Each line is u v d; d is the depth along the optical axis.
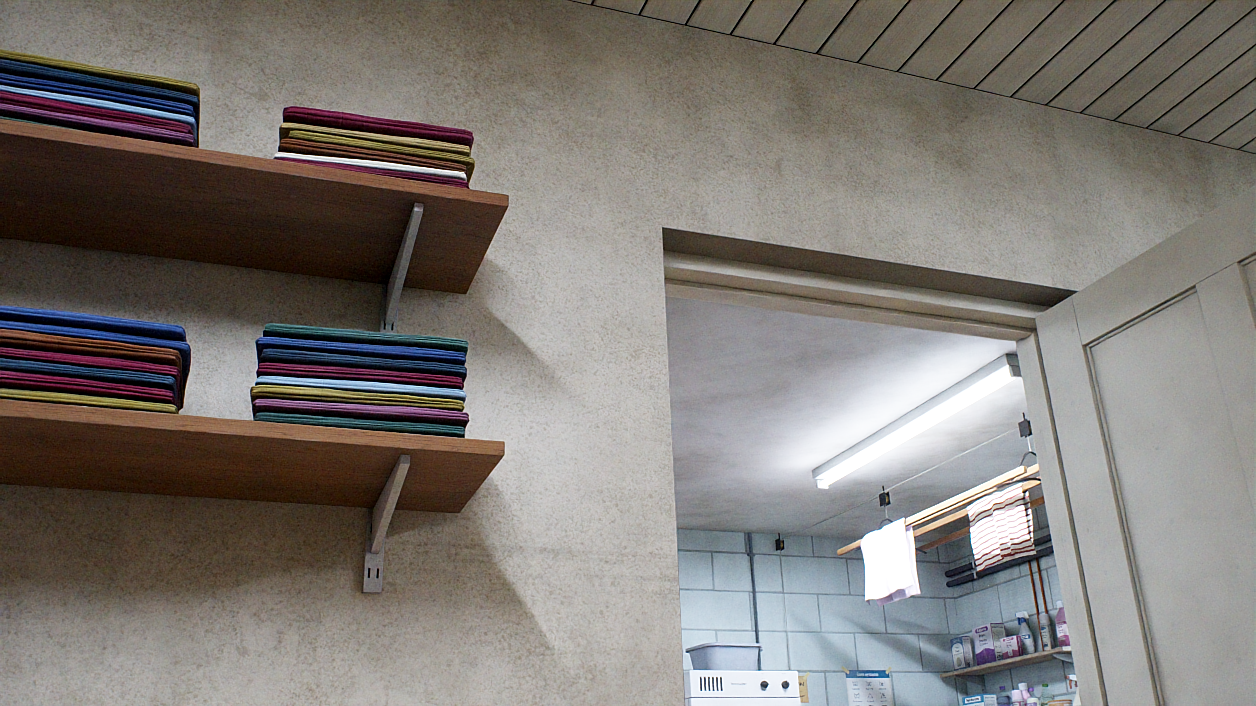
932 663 6.559
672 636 1.657
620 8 2.109
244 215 1.502
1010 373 4.022
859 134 2.209
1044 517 6.105
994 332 2.319
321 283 1.689
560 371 1.769
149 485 1.432
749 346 3.908
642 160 1.995
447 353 1.427
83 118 1.383
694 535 6.362
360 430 1.310
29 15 1.697
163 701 1.388
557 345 1.786
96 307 1.556
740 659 5.600
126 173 1.395
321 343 1.385
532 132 1.936
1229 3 2.138
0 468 1.348
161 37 1.761
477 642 1.555
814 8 2.126
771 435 4.832
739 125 2.108
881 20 2.164
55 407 1.201
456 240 1.587
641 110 2.040
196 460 1.340
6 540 1.398
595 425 1.753
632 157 1.990
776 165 2.100
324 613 1.499
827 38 2.213
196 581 1.459
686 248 2.027
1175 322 1.946
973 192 2.256
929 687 6.491
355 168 1.490
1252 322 1.779
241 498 1.500
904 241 2.136
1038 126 2.409
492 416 1.699
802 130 2.160
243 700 1.421
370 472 1.406
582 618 1.621
